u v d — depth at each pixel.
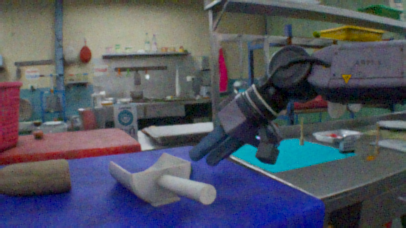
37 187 0.404
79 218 0.347
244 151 1.114
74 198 0.415
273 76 0.413
